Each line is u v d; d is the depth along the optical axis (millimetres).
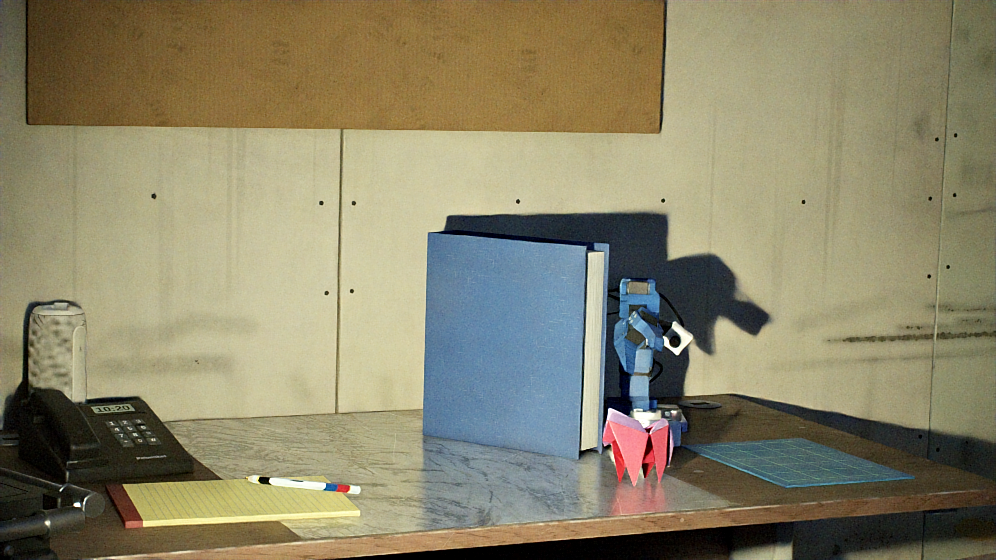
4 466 2707
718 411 3312
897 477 2798
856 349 3662
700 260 3500
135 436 2725
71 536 2327
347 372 3246
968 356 3773
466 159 3289
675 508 2568
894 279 3679
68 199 3023
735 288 3537
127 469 2647
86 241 3042
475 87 3247
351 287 3231
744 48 3486
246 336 3168
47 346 2884
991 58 3713
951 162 3703
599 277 2879
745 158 3514
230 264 3143
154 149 3069
